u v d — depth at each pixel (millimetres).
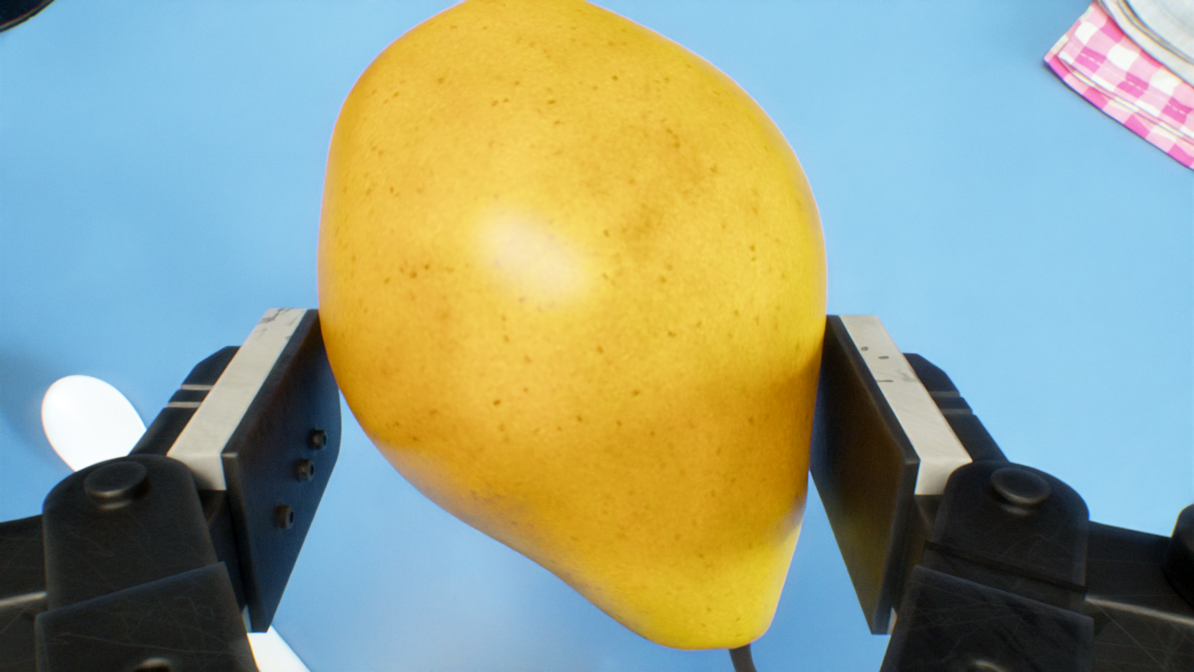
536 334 95
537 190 96
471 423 99
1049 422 280
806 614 259
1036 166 314
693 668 254
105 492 82
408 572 265
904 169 314
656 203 98
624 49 108
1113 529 91
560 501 104
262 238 306
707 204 100
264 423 100
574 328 95
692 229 99
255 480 98
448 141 100
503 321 95
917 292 297
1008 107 323
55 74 332
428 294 97
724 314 100
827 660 255
